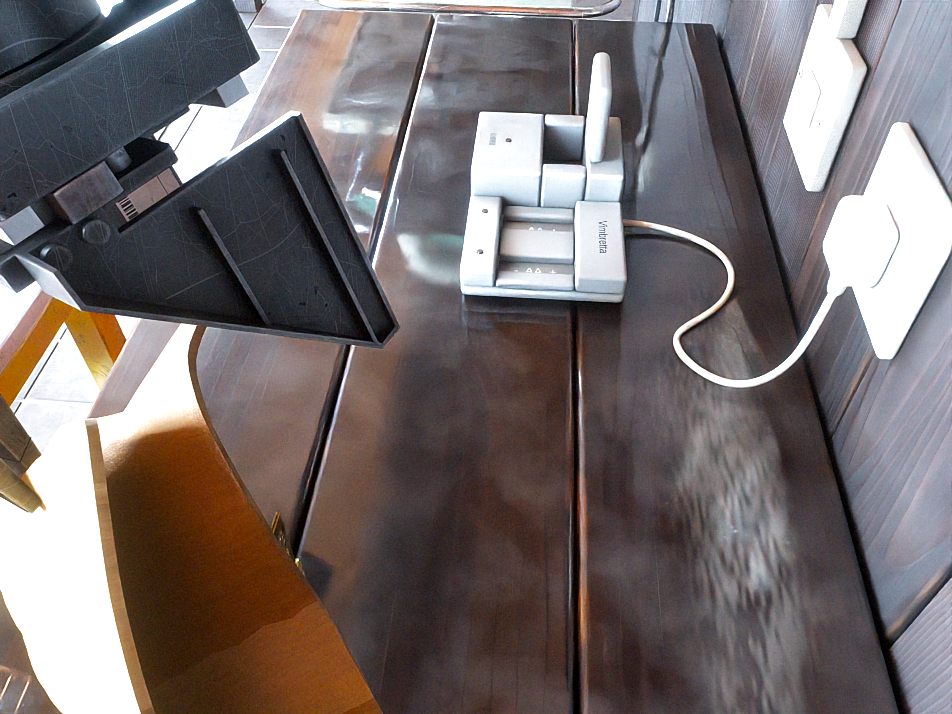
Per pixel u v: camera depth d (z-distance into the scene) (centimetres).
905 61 40.8
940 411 35.6
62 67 16.7
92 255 17.7
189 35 17.9
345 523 43.2
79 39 18.3
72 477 28.6
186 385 30.8
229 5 18.4
